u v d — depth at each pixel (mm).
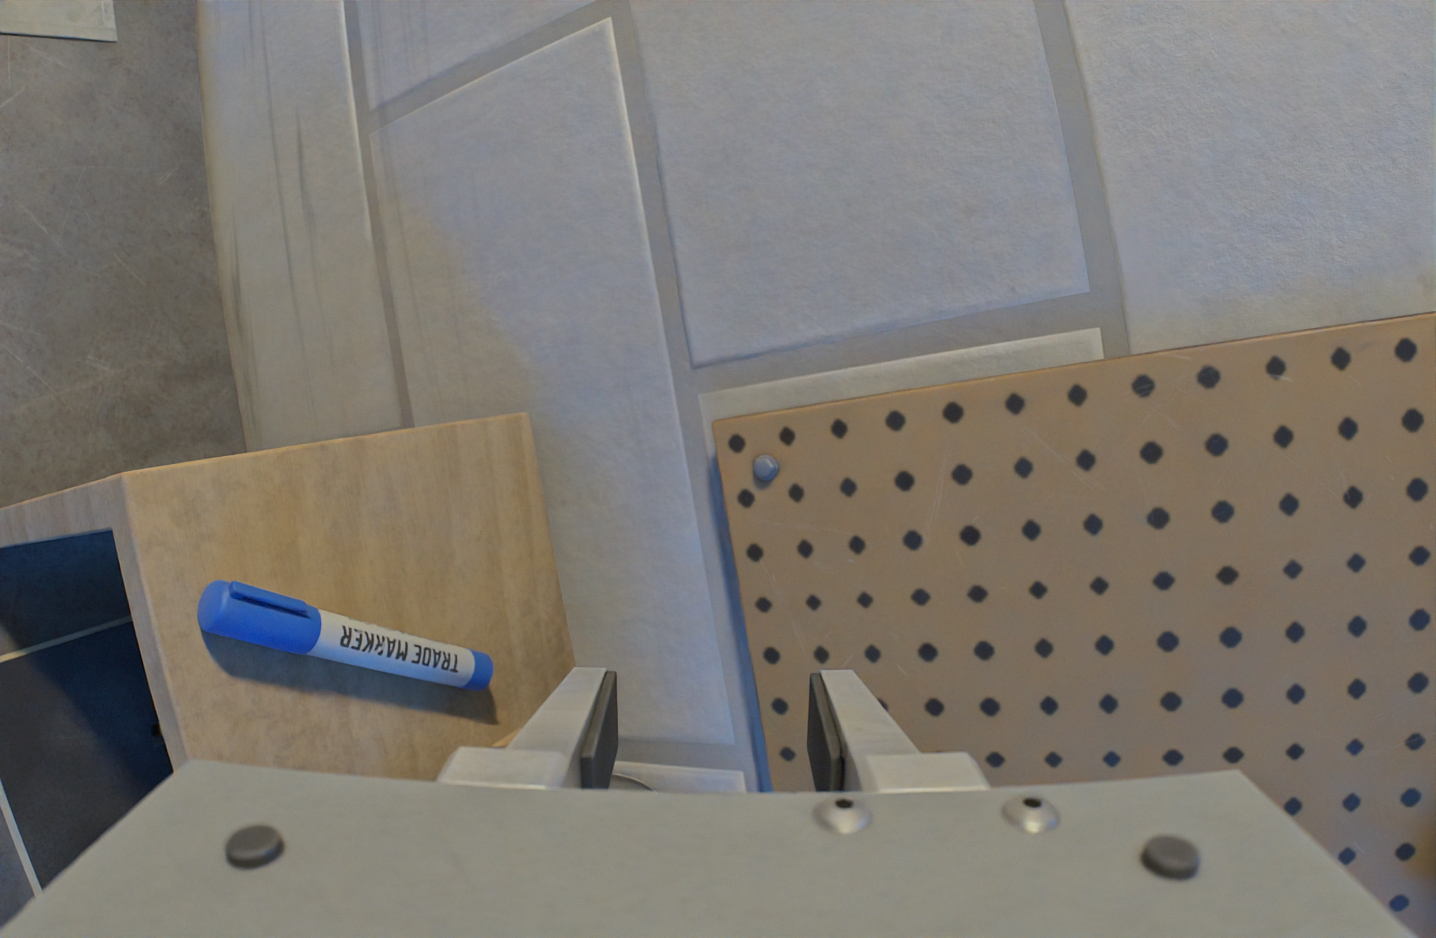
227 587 247
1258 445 274
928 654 346
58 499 268
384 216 480
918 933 66
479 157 440
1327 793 274
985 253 328
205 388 522
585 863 76
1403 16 235
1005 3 306
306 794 85
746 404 387
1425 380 242
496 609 380
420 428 352
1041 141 310
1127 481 299
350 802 85
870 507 349
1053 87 305
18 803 356
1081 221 309
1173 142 286
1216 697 292
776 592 375
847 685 144
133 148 480
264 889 69
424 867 74
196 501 255
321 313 519
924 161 333
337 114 489
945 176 330
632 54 389
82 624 428
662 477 415
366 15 469
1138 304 302
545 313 434
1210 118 278
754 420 368
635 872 75
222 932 62
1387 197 251
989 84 315
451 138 448
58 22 426
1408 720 256
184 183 515
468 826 82
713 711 422
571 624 457
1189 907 66
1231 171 277
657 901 71
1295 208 269
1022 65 308
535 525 413
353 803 84
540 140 420
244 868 71
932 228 336
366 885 71
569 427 438
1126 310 305
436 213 460
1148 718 305
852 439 348
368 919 66
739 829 82
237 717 257
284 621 261
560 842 80
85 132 448
